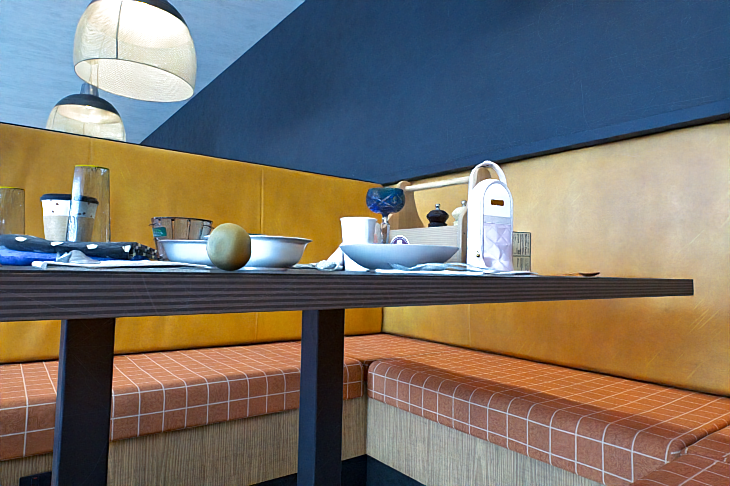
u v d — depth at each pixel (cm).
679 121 127.4
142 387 119.8
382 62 255.9
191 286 33.6
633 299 137.3
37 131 146.9
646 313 134.4
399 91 243.3
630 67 152.4
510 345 170.5
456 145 210.1
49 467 108.3
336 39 294.2
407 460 145.6
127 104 552.1
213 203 177.9
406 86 239.1
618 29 156.1
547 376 142.0
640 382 136.9
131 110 573.3
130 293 31.3
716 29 134.2
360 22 274.5
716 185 122.8
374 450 158.3
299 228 199.2
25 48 413.1
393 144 244.8
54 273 28.8
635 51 151.5
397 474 150.5
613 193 143.5
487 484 121.8
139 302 31.6
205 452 129.4
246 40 389.5
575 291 64.0
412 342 204.6
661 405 114.2
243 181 185.9
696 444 87.5
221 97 451.8
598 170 148.0
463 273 56.5
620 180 142.3
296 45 336.0
